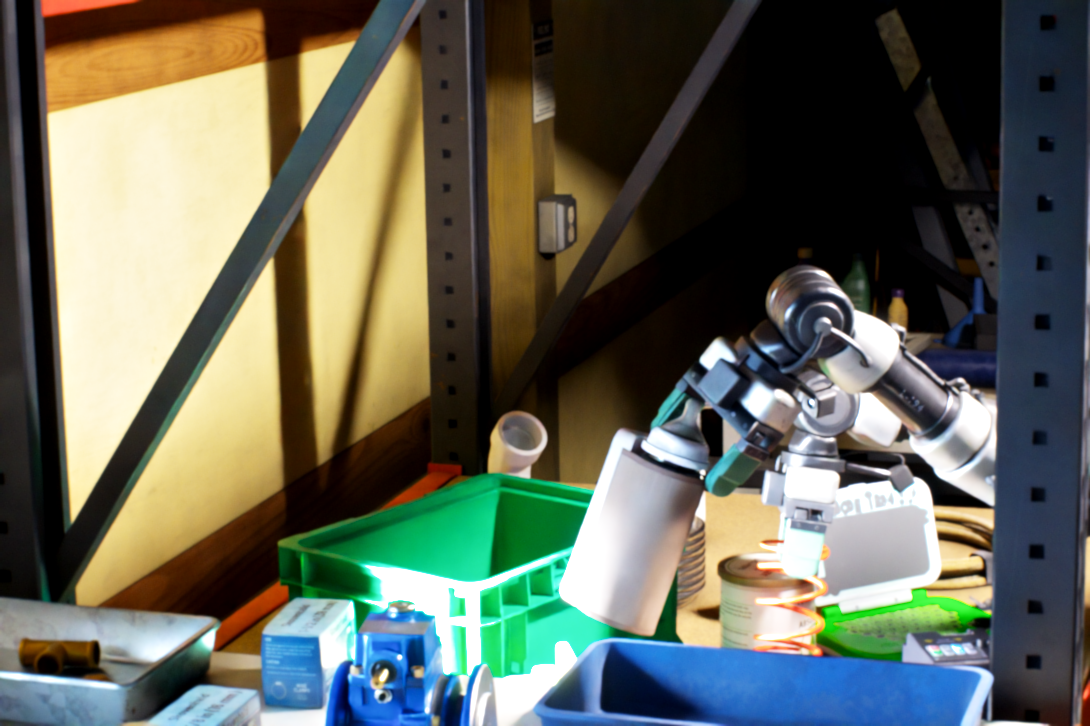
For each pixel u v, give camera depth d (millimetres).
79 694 2167
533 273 4870
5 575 2564
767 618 2769
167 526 3694
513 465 3563
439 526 2911
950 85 6989
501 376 4934
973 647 2595
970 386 4996
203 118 3746
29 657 2328
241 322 3913
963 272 8808
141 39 3528
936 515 3365
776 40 7107
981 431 2323
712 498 3603
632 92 5991
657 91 6208
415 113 4603
